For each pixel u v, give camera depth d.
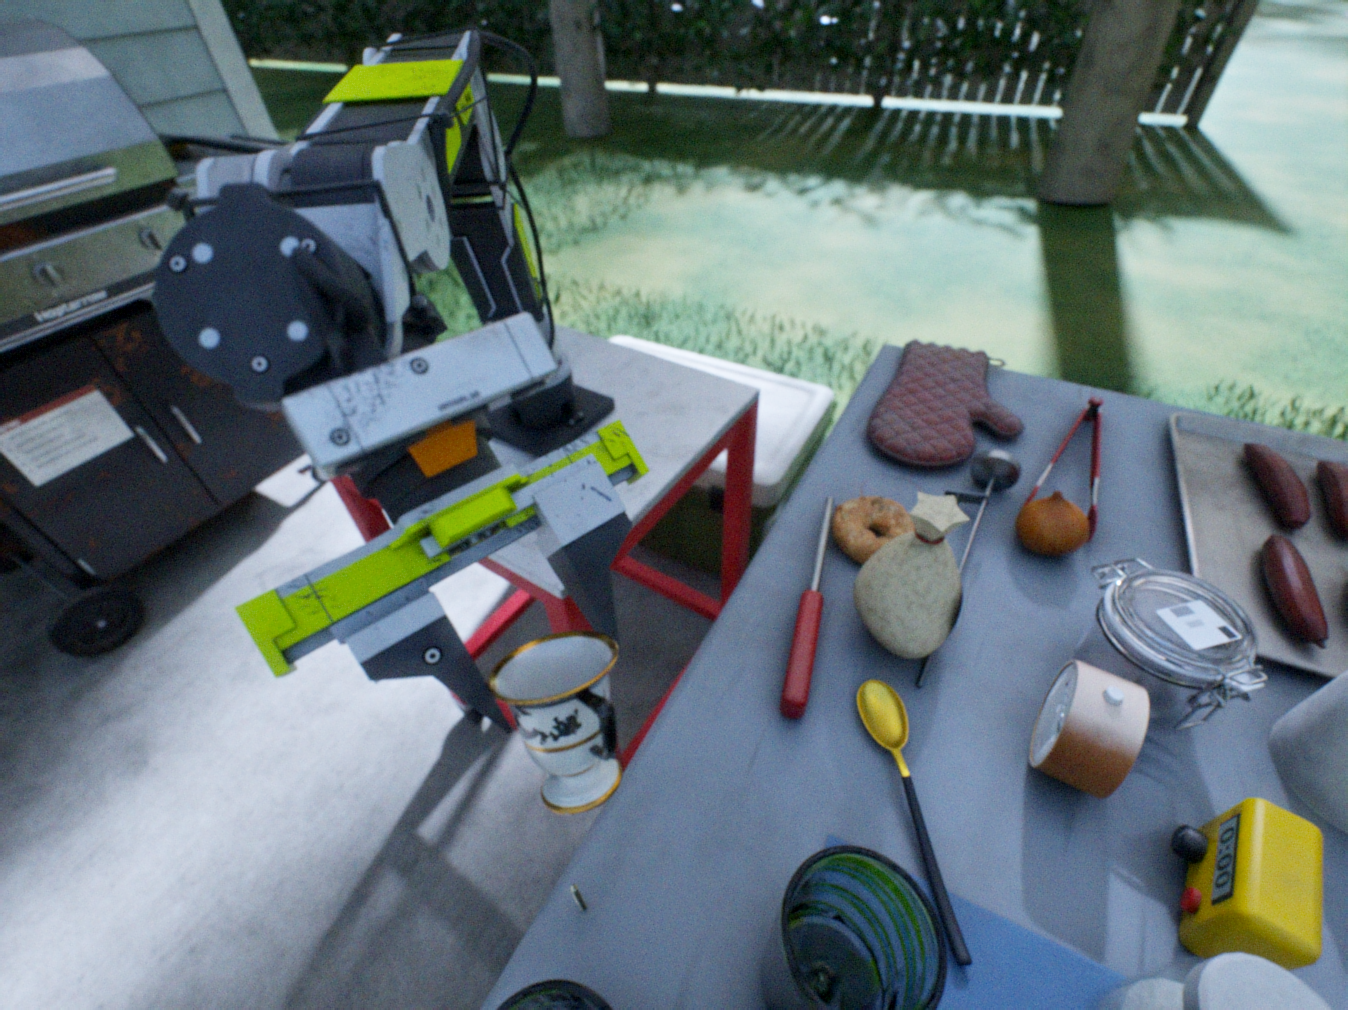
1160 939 0.402
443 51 0.419
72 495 1.349
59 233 1.197
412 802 1.201
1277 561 0.592
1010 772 0.483
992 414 0.789
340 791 1.222
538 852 1.127
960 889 0.427
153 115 1.732
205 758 1.283
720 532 1.432
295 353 0.198
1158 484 0.717
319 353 0.199
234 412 1.592
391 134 0.306
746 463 0.940
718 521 1.408
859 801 0.472
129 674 1.441
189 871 1.126
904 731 0.504
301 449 1.789
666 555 1.649
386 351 0.238
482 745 1.280
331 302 0.199
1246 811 0.393
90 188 1.219
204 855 1.145
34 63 1.160
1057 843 0.445
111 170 1.195
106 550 1.439
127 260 1.273
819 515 0.701
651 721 1.088
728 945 0.408
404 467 0.257
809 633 0.545
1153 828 0.450
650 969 0.401
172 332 0.197
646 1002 0.388
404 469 0.257
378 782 1.232
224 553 1.719
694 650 1.429
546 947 0.411
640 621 1.495
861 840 0.452
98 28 1.578
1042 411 0.830
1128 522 0.674
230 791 1.231
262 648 0.234
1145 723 0.418
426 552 0.258
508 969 0.406
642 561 1.637
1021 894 0.423
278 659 0.235
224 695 1.390
